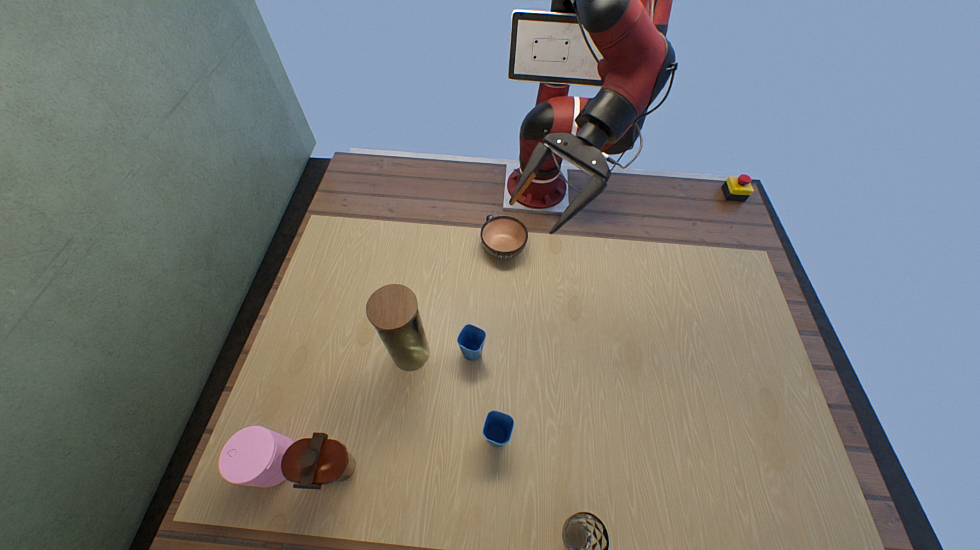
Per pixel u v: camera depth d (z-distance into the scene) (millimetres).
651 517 808
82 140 1132
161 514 1413
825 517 814
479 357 997
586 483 841
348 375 964
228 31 1709
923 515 1459
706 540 788
